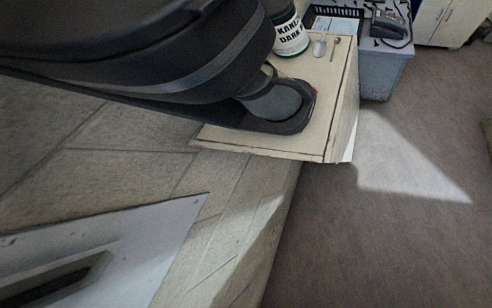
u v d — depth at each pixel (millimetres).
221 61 147
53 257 212
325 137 379
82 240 233
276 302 770
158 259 328
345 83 468
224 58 149
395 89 1454
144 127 294
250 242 635
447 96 1425
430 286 809
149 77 117
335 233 911
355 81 726
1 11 95
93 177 244
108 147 256
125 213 274
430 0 1231
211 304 484
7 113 180
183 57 121
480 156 1154
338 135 424
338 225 930
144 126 293
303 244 883
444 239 906
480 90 1468
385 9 877
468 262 858
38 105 197
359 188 1032
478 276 831
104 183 255
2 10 96
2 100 177
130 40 96
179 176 359
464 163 1126
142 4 102
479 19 1330
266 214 727
